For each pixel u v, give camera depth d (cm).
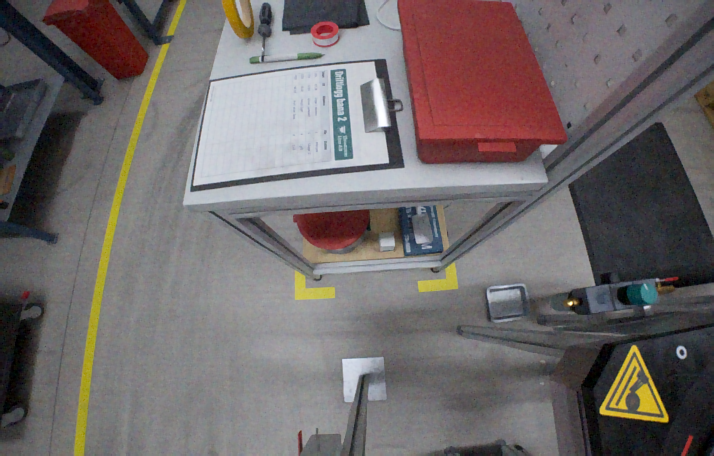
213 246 125.8
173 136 145.6
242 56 45.5
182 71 161.6
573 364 34.0
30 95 129.6
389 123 38.6
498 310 116.2
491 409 104.4
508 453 89.2
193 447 99.6
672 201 131.3
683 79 18.5
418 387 107.6
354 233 84.9
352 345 112.9
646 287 45.1
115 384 106.3
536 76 33.6
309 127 39.8
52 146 146.3
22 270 121.9
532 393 105.9
